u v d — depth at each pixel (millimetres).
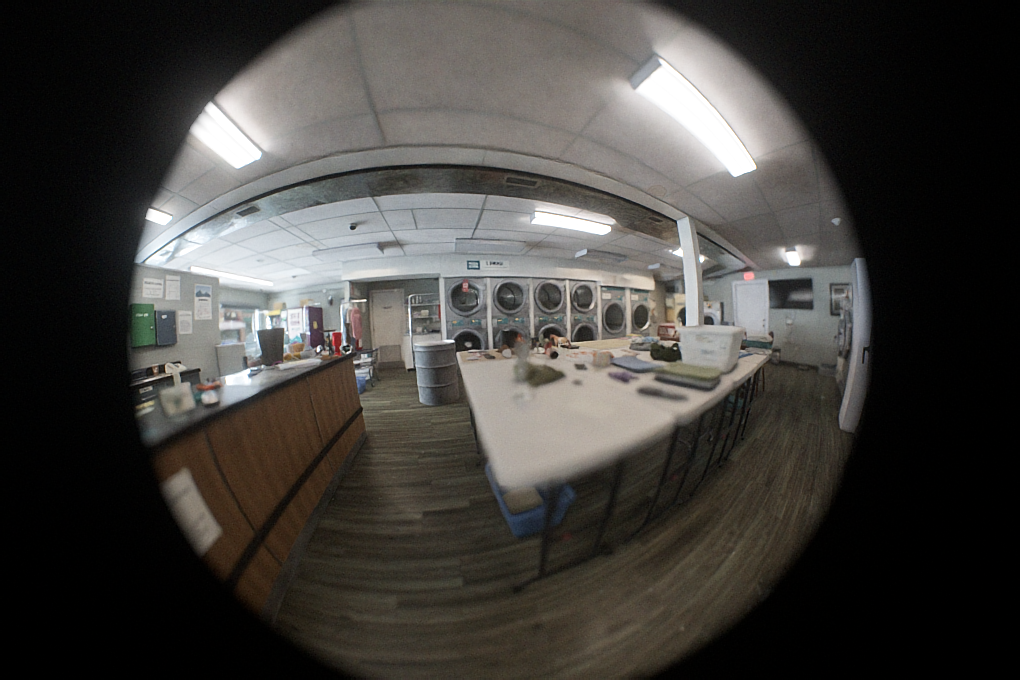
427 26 255
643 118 690
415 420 2376
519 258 4471
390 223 2394
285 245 2133
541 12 216
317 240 2331
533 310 4802
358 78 415
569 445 495
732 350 768
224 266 1839
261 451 552
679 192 1333
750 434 1141
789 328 2306
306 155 758
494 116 834
